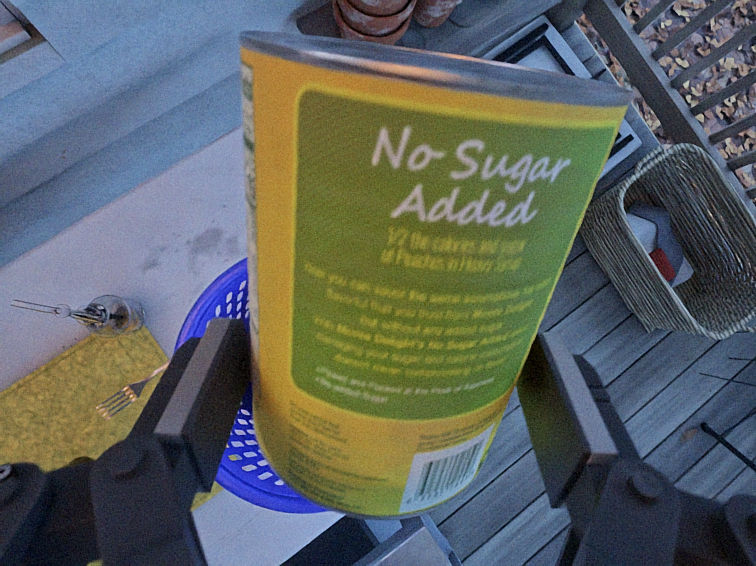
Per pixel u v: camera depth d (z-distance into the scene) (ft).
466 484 0.382
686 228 5.107
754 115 4.294
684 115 4.784
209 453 0.306
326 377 0.284
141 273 2.136
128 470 0.239
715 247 4.950
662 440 5.056
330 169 0.214
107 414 2.048
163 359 2.102
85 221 2.123
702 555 0.234
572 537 0.285
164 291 2.144
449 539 4.626
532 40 5.072
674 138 5.032
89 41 2.073
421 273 0.231
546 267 0.260
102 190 3.264
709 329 4.495
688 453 5.084
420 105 0.187
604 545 0.221
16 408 1.997
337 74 0.191
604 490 0.245
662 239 5.012
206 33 2.500
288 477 0.364
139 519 0.222
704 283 5.212
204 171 2.219
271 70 0.214
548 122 0.197
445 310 0.245
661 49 4.683
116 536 0.215
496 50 5.035
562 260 0.276
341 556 3.680
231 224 2.215
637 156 5.325
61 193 2.972
